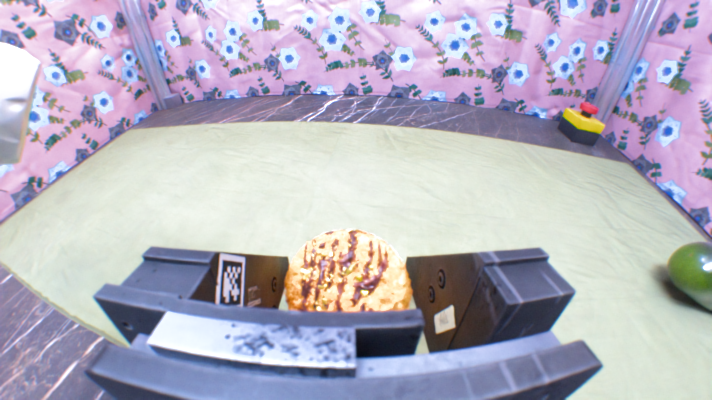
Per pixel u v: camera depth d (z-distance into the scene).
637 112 0.343
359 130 0.405
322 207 0.260
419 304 0.120
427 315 0.106
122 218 0.250
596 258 0.198
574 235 0.224
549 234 0.227
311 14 0.444
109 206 0.268
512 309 0.050
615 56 0.350
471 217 0.250
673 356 0.113
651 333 0.131
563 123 0.433
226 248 0.221
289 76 0.545
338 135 0.392
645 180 0.311
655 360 0.115
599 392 0.111
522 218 0.247
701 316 0.129
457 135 0.397
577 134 0.395
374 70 0.516
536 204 0.264
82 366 0.120
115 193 0.291
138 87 0.517
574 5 0.325
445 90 0.517
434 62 0.477
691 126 0.232
